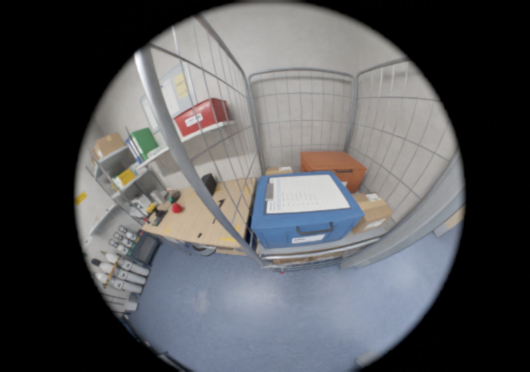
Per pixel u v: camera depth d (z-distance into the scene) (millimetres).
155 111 58
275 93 503
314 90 464
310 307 660
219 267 1089
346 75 317
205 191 158
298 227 279
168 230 592
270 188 406
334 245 393
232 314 663
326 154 642
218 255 1220
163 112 65
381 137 375
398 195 327
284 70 360
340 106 509
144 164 557
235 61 239
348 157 584
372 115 380
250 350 372
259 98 528
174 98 428
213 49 249
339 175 515
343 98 432
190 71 324
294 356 304
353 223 290
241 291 864
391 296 422
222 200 775
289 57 322
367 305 486
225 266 1100
